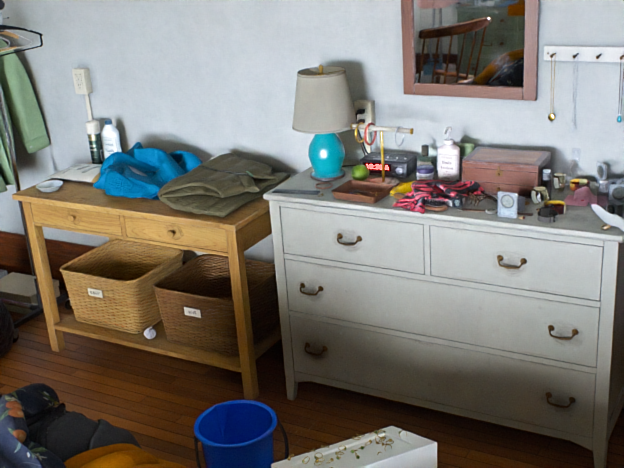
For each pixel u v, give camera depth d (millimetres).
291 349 3433
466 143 3203
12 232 4780
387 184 3125
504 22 3062
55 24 4096
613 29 2908
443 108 3301
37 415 2075
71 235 4557
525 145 3196
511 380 2998
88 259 4083
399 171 3252
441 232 2927
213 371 3784
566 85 3048
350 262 3150
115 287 3773
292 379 3486
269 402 3524
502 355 2979
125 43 3933
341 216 3099
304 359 3419
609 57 2932
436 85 3257
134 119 4066
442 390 3152
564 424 2958
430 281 3017
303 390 3590
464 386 3100
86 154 4297
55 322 4000
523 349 2933
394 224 3005
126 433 2064
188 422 3431
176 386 3689
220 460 2852
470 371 3066
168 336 3751
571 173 3085
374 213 3027
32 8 4131
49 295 3947
